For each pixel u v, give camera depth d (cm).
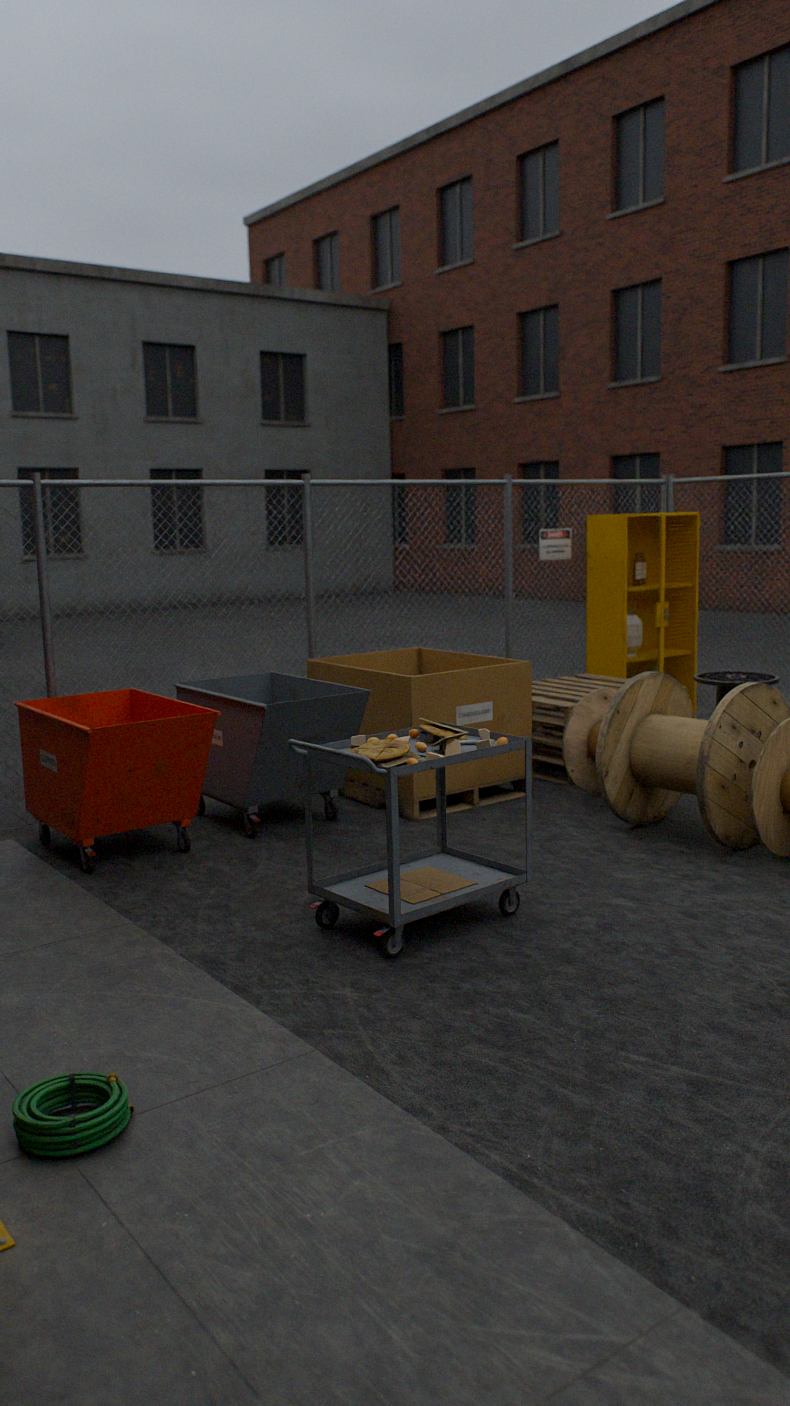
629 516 869.1
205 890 555.9
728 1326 250.2
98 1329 254.5
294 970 453.8
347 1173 312.0
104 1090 345.3
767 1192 298.6
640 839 622.9
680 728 614.5
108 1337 251.9
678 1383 234.3
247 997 429.2
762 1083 355.1
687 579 934.4
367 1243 281.8
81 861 593.1
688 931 484.7
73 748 567.3
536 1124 334.5
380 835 644.3
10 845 644.6
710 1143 322.2
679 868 570.5
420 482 805.5
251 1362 243.2
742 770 589.8
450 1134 330.3
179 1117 343.8
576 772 711.2
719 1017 401.8
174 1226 290.7
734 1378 235.4
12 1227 292.3
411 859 539.1
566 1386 234.2
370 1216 292.6
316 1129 334.9
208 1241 284.3
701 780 568.3
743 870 564.8
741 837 595.9
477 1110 343.2
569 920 501.5
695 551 923.8
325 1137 330.5
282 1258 276.9
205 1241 284.3
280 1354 245.3
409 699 662.5
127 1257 279.0
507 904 507.6
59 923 515.2
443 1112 342.5
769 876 554.6
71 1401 234.0
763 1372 236.8
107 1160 321.7
